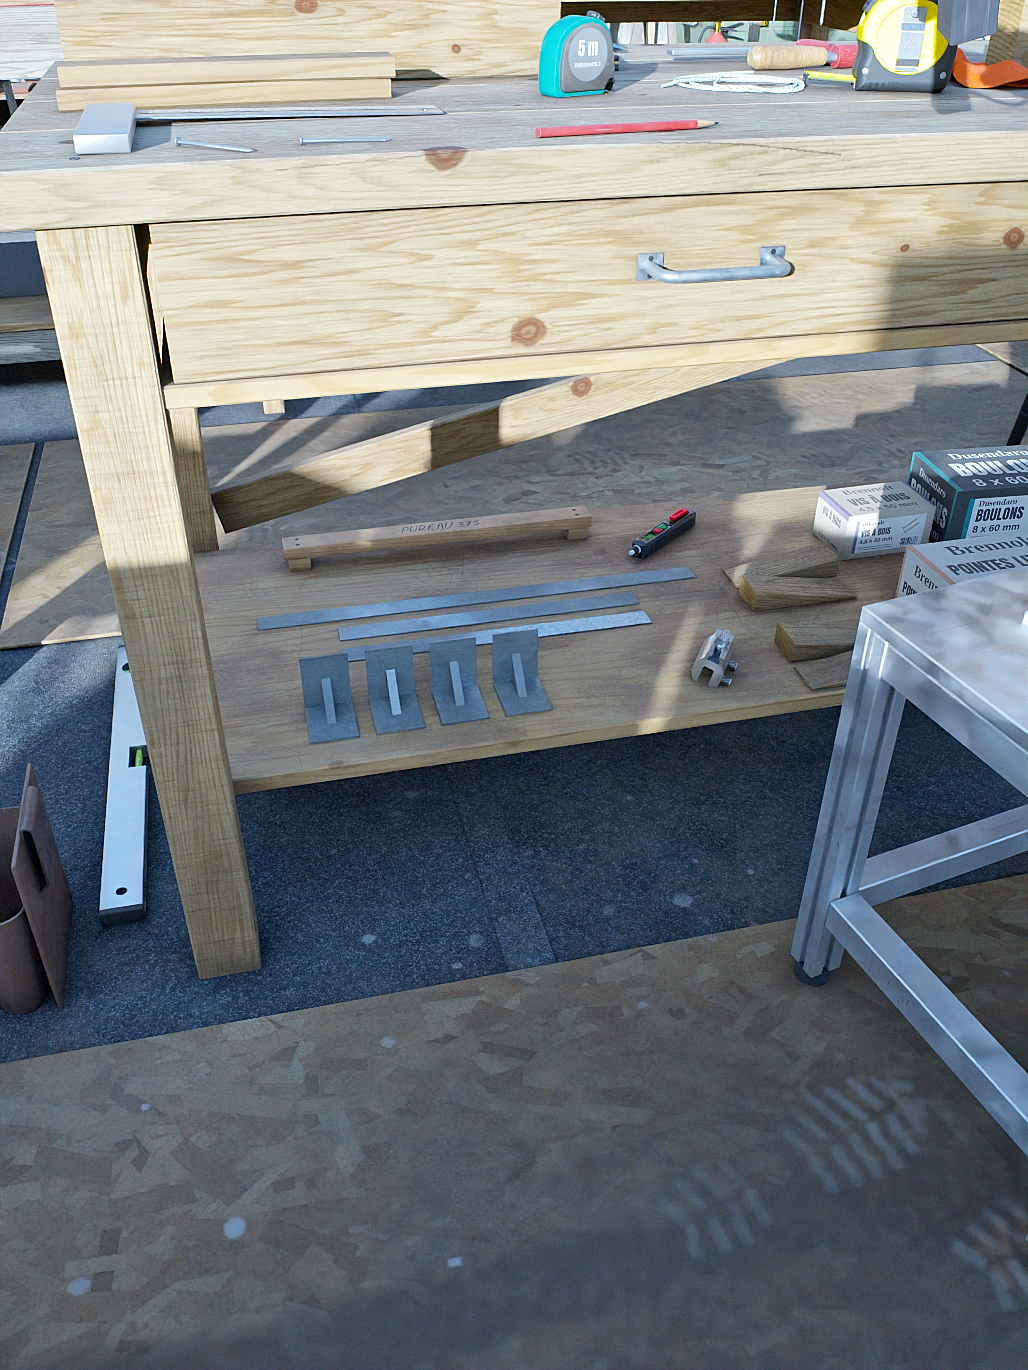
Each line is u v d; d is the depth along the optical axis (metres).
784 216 0.956
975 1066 1.018
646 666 1.411
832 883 1.167
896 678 1.002
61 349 0.877
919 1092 1.151
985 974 1.279
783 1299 0.979
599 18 1.066
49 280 0.847
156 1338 0.951
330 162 0.835
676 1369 0.933
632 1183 1.071
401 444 1.714
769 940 1.322
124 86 1.016
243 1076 1.167
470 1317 0.967
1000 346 3.074
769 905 1.381
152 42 1.108
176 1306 0.974
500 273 0.927
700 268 0.964
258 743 1.282
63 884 1.339
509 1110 1.136
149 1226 1.033
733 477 2.369
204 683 1.072
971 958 1.298
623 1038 1.208
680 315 0.983
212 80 1.027
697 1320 0.965
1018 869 1.431
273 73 1.035
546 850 1.460
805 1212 1.046
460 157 0.855
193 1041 1.203
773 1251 1.015
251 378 0.932
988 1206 1.049
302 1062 1.182
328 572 1.604
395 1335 0.954
